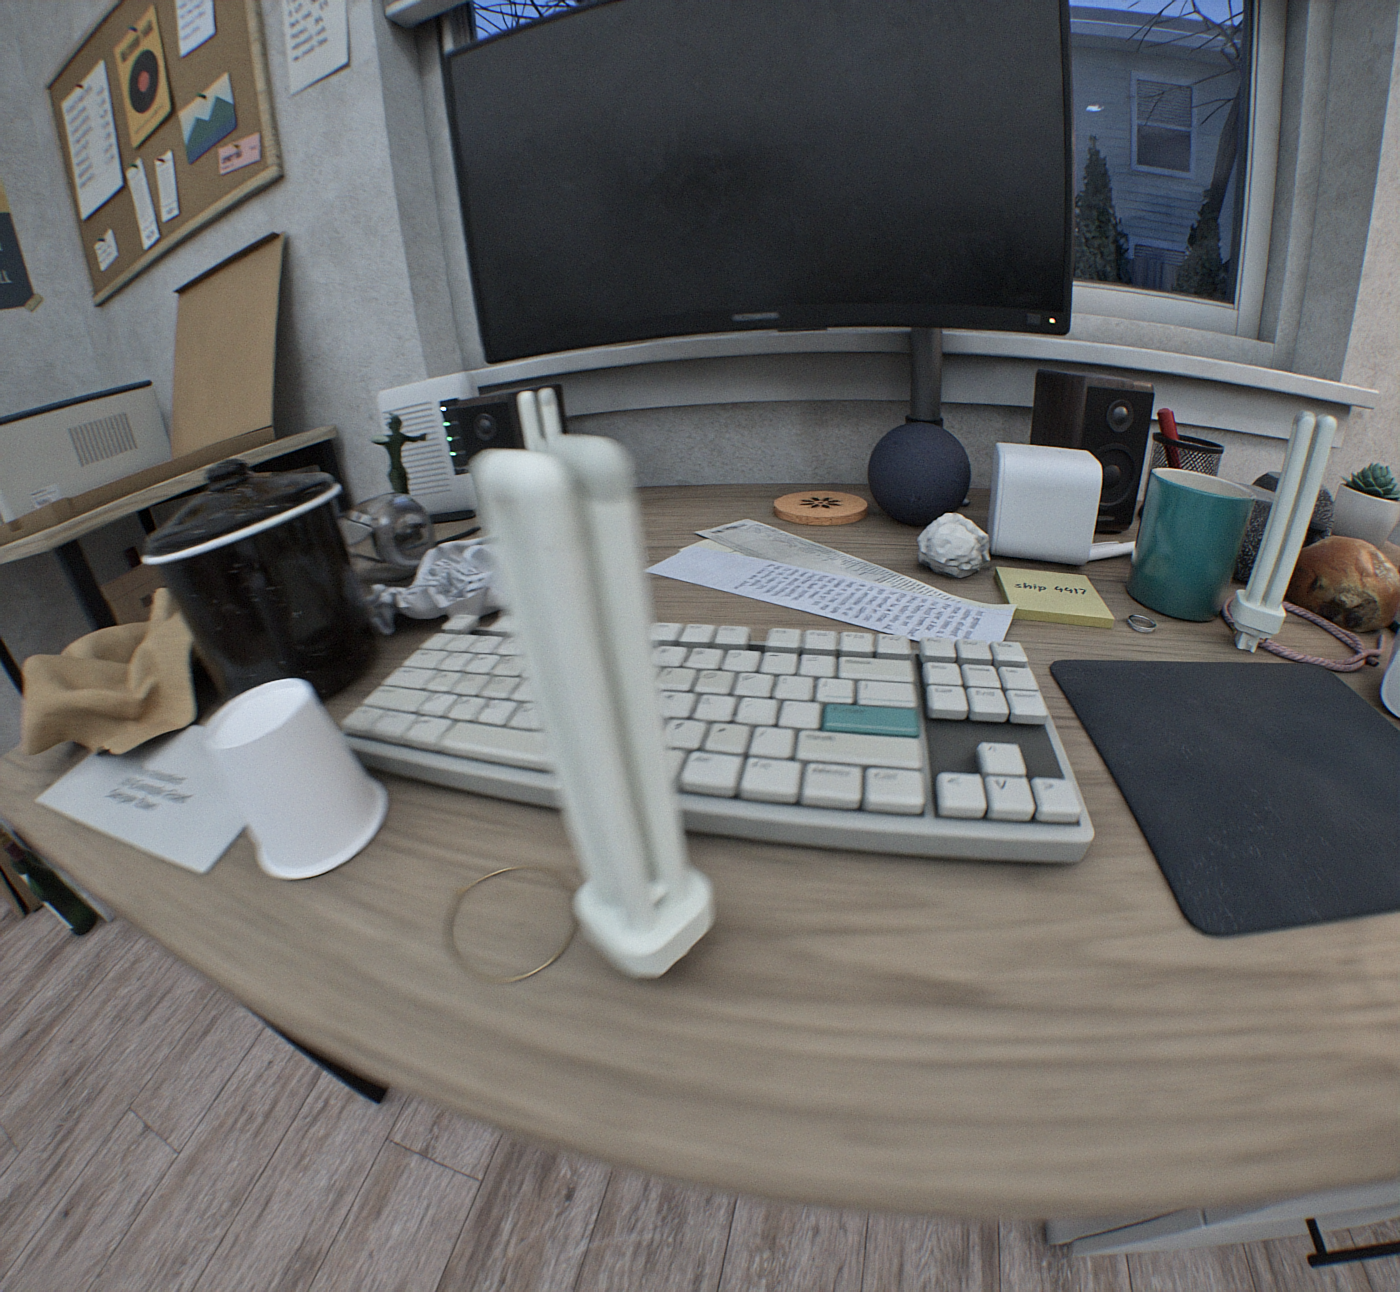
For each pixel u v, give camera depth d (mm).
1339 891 133
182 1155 536
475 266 442
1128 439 422
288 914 191
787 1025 149
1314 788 176
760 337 588
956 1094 122
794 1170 112
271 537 276
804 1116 124
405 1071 139
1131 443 424
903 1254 463
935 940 167
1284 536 247
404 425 650
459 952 179
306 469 872
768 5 279
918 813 192
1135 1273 366
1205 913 146
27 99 512
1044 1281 393
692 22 297
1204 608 311
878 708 236
